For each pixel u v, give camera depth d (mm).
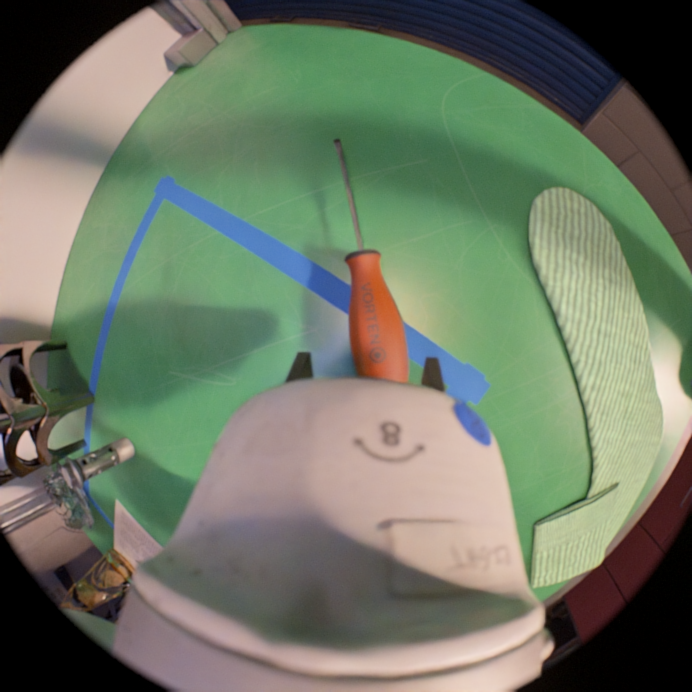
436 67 124
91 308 201
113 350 196
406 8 551
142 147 177
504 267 134
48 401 151
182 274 172
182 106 165
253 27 144
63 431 245
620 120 376
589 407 123
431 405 55
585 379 123
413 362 148
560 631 622
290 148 151
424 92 129
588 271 117
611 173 105
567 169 116
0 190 72
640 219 103
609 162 104
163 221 174
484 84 119
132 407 195
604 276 115
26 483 213
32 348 162
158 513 206
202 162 164
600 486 121
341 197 148
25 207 117
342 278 152
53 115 81
